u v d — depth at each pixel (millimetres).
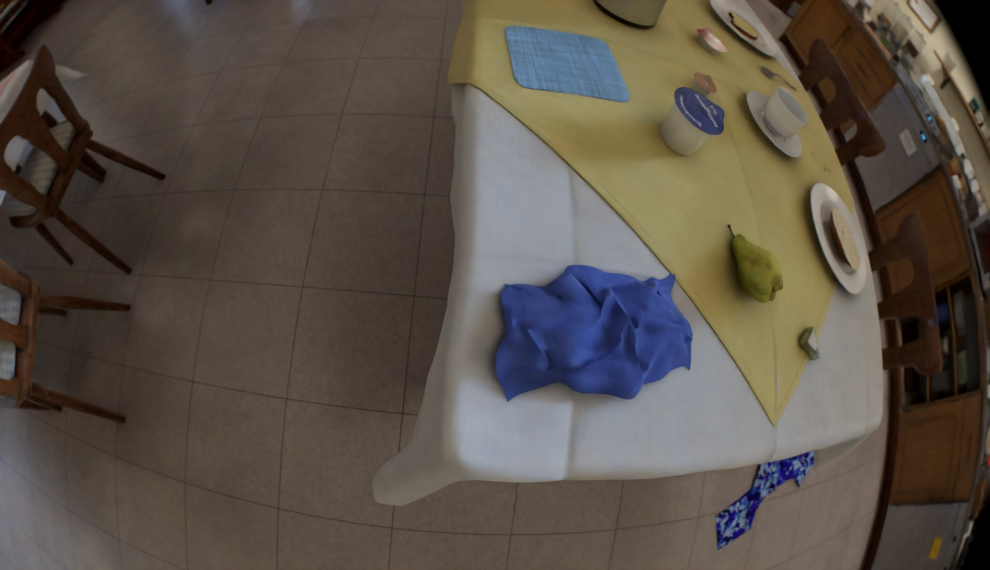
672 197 408
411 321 1143
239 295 1163
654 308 353
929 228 674
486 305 377
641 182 412
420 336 1132
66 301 867
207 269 1185
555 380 352
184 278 1178
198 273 1182
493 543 987
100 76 1516
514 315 359
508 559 973
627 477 342
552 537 987
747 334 367
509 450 345
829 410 338
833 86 1280
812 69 623
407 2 1519
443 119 1317
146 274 1184
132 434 1047
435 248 1196
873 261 583
